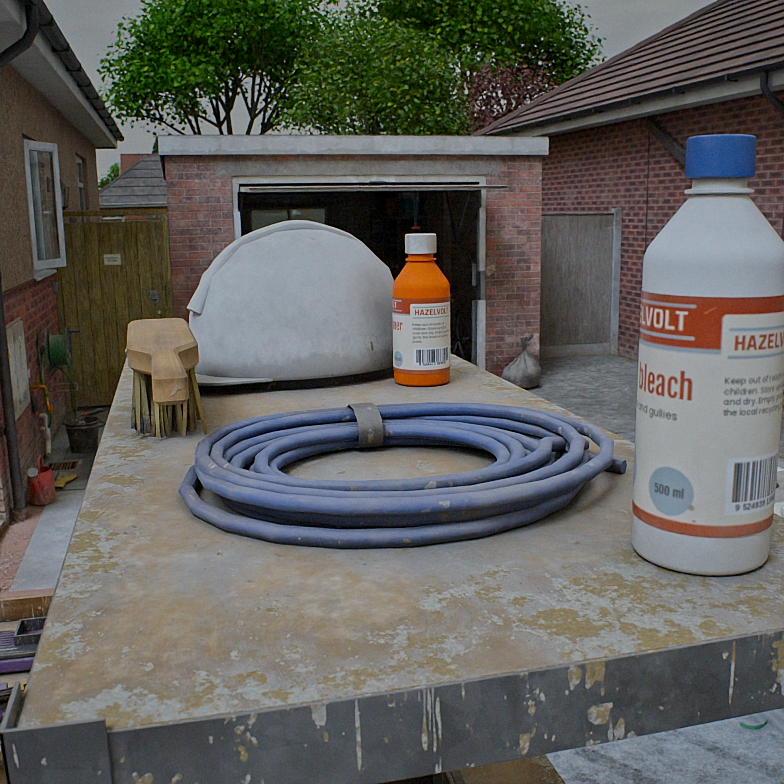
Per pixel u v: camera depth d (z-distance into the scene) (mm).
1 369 5168
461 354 10650
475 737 333
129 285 8273
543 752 342
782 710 3183
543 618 374
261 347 854
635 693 348
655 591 398
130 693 318
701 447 399
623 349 11104
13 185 6060
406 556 445
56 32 5655
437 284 858
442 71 16769
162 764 303
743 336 386
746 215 390
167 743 302
